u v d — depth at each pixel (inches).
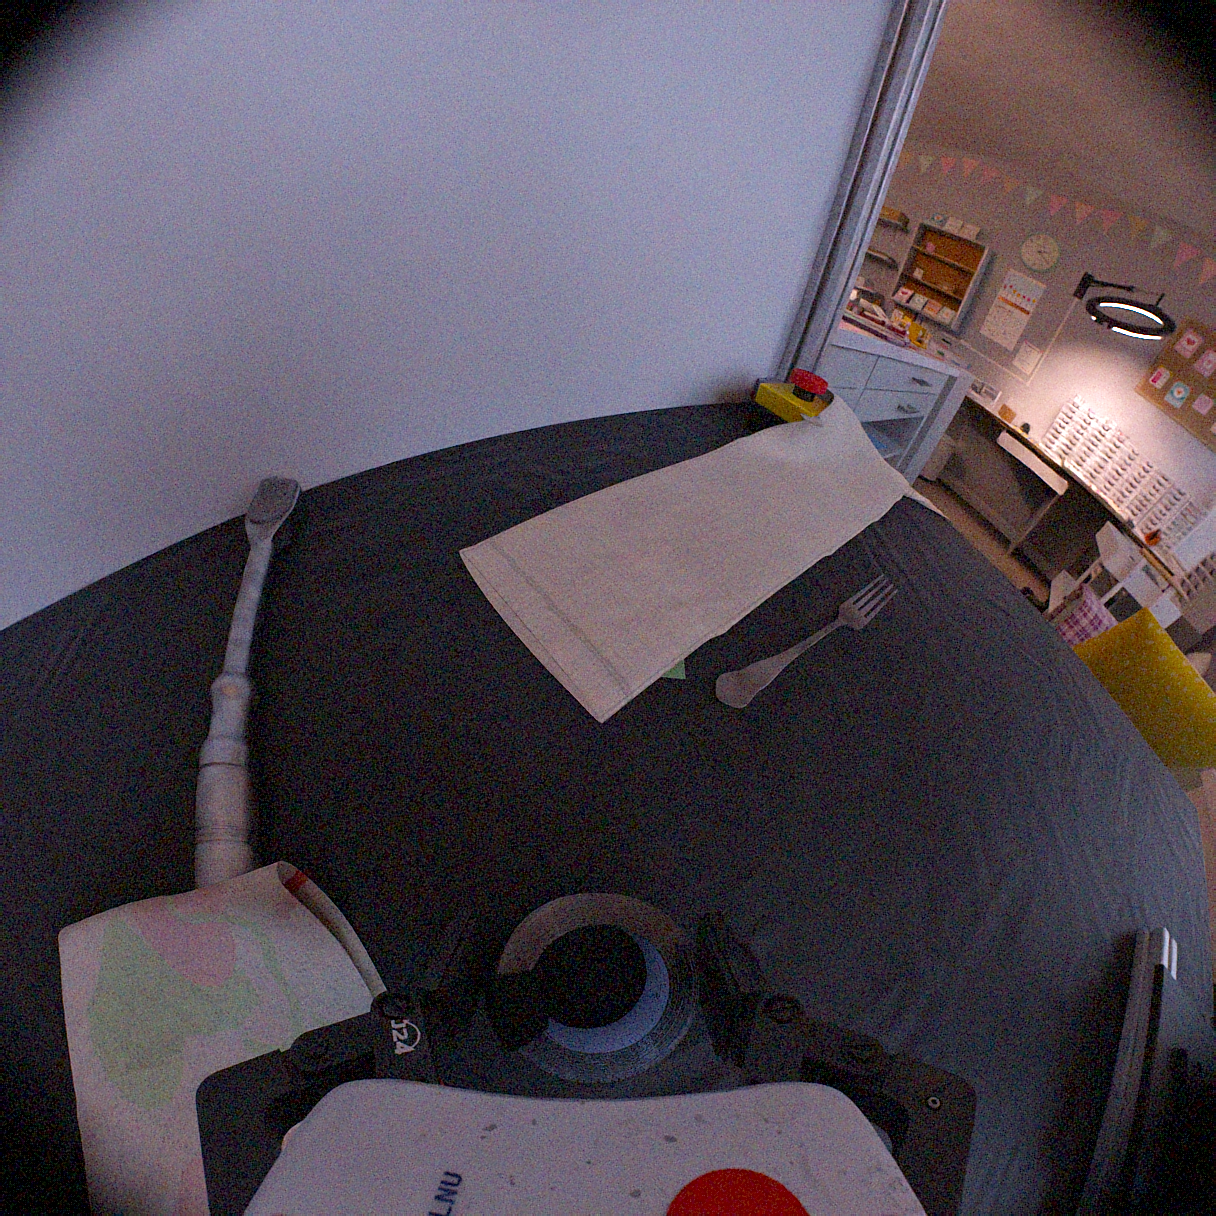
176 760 4.84
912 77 5.80
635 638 8.17
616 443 13.37
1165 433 41.44
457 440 12.02
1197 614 26.13
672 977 3.67
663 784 6.43
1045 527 77.80
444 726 6.53
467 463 11.54
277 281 5.83
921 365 33.05
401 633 7.56
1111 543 30.51
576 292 10.34
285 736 5.77
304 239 5.52
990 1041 3.11
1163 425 41.28
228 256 4.75
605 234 9.22
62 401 3.92
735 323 14.30
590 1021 3.88
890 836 5.99
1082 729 8.04
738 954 3.29
